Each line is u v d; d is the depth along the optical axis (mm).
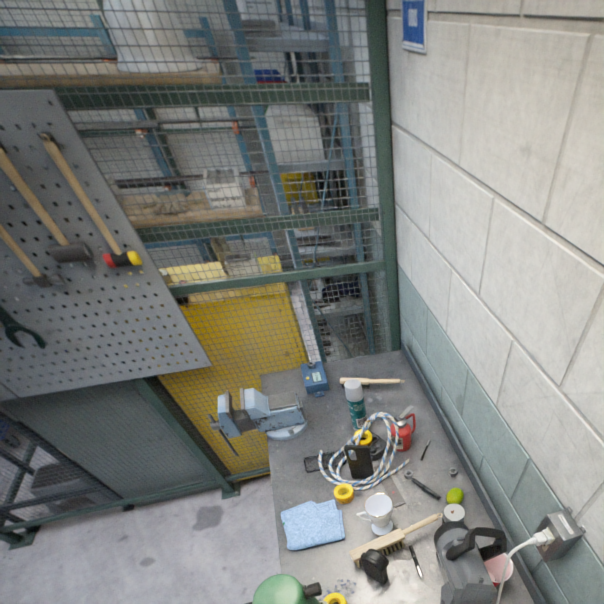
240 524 2076
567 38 445
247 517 2105
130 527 2053
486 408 973
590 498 645
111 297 1197
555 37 462
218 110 2855
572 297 554
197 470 1996
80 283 1142
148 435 1762
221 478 2074
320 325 2511
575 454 651
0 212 967
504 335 780
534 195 575
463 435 1212
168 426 1757
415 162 995
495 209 689
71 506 2131
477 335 908
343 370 1525
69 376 1354
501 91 585
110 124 2550
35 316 1174
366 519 1001
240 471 2166
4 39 2290
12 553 1945
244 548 1985
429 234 1040
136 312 1255
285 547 1024
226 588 1848
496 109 609
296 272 1341
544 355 662
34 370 1300
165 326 1358
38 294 1131
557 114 490
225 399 1168
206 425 1822
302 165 1472
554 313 604
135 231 1094
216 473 2029
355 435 1179
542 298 624
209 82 943
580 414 613
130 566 1911
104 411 1592
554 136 505
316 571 982
